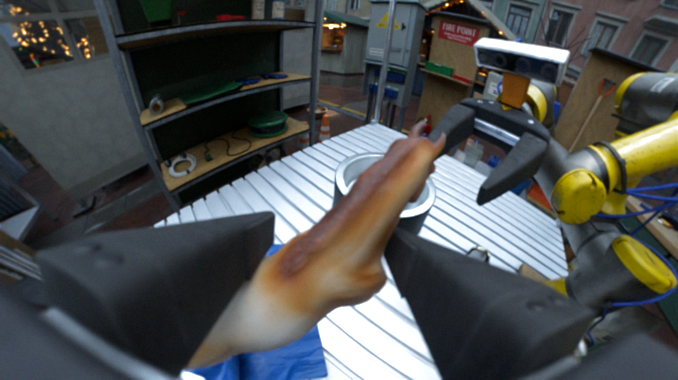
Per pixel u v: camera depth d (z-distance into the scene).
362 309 0.275
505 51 0.115
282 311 0.067
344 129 2.597
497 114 0.145
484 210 0.477
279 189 0.473
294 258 0.071
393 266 0.083
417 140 0.080
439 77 1.715
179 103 0.715
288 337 0.068
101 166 1.048
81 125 0.787
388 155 0.075
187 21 0.635
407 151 0.075
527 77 0.115
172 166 0.864
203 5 0.642
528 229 0.424
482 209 0.480
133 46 0.474
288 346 0.214
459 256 0.054
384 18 1.453
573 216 0.121
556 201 0.133
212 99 0.731
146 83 0.645
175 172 0.827
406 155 0.075
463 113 0.162
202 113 1.030
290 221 0.402
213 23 0.529
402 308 0.277
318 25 0.910
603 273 0.127
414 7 1.224
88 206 0.990
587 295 0.141
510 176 0.105
